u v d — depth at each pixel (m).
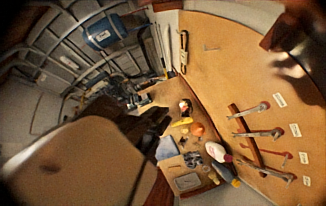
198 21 0.164
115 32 0.467
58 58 0.412
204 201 0.276
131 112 1.631
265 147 0.142
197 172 0.429
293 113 0.064
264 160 0.144
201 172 0.425
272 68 0.080
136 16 0.522
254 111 0.150
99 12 0.307
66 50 0.422
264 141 0.145
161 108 0.105
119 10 0.395
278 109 0.095
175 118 0.583
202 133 0.509
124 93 1.223
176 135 0.540
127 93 1.278
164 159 0.480
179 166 0.433
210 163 0.441
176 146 0.505
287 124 0.078
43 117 0.444
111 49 0.803
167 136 0.532
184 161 0.469
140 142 0.082
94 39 0.416
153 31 0.699
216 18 0.113
